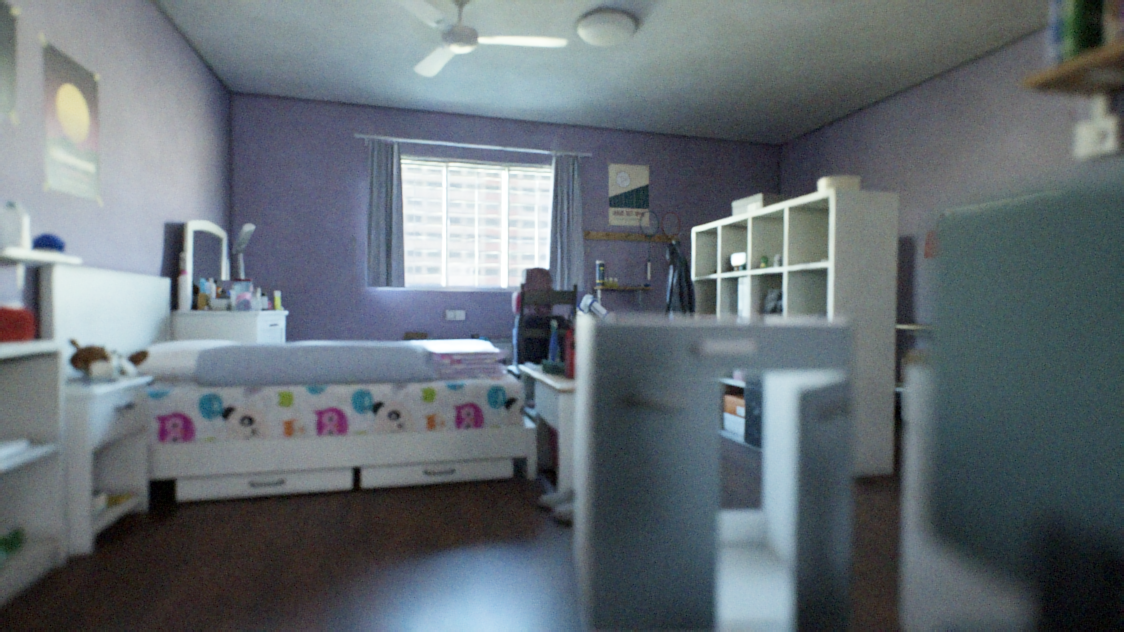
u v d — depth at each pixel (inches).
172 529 83.38
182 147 144.49
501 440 107.51
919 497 52.93
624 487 50.09
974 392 23.10
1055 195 19.61
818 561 45.46
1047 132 136.26
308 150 188.39
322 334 190.73
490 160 204.02
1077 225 18.80
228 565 71.90
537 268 142.54
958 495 23.92
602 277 209.92
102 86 107.08
